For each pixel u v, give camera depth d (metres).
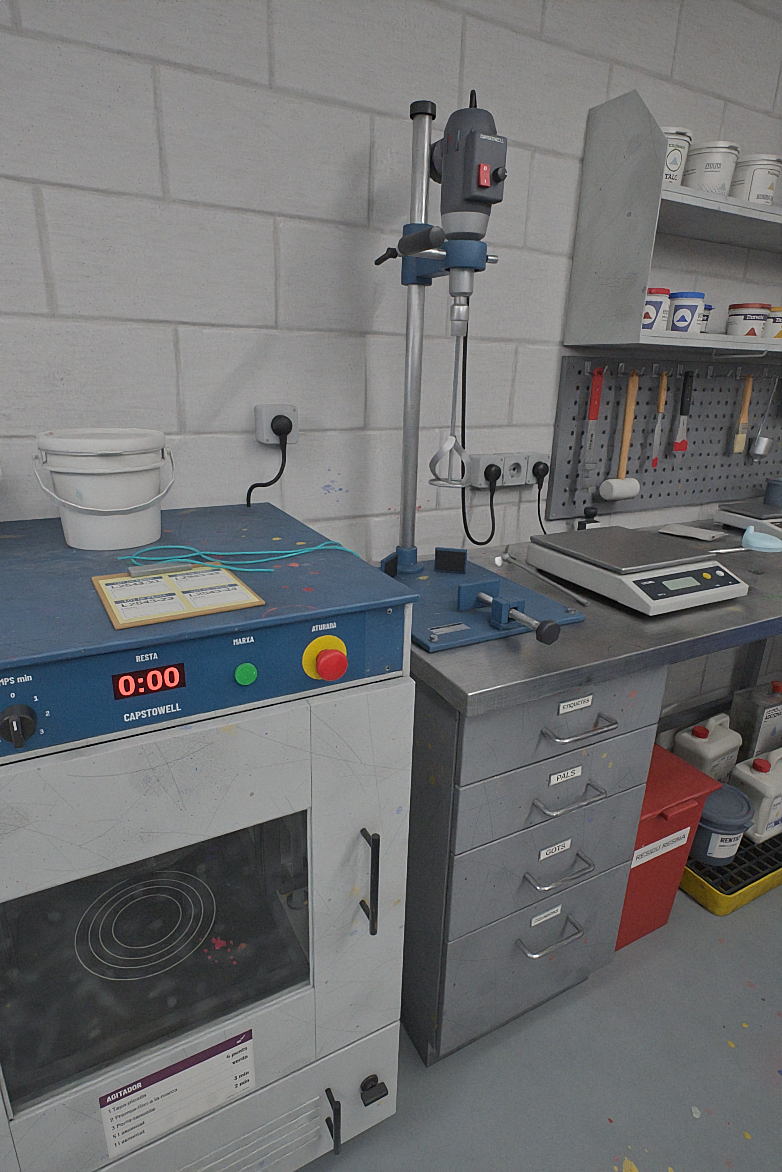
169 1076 0.854
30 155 1.007
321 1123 1.039
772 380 1.990
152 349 1.171
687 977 1.489
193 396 1.229
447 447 1.176
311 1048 0.972
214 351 1.222
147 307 1.146
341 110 1.198
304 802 0.821
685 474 1.933
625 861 1.308
